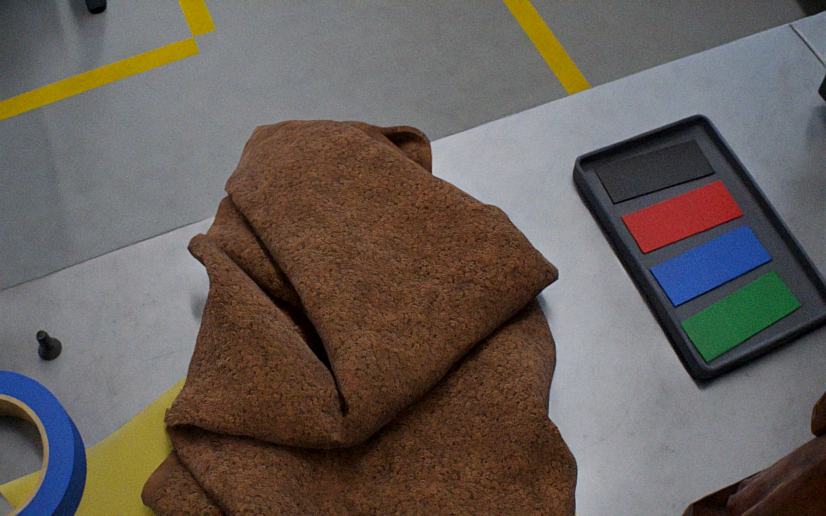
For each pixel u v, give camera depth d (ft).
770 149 2.151
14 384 1.800
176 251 2.055
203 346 1.804
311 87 6.225
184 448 1.751
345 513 1.706
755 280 1.942
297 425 1.704
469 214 1.909
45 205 5.792
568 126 2.204
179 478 1.724
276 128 2.188
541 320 1.881
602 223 2.046
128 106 6.200
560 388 1.851
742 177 2.074
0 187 5.882
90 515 1.735
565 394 1.843
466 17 6.530
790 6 6.543
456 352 1.786
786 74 2.278
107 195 5.815
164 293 2.000
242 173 2.121
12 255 5.600
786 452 1.750
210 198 5.773
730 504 1.478
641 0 6.589
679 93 2.251
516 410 1.716
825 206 2.058
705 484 1.727
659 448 1.772
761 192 2.023
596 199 2.032
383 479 1.737
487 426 1.745
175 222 5.688
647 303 1.945
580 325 1.924
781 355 1.864
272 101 6.172
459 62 6.302
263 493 1.650
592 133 2.191
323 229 1.921
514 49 6.353
